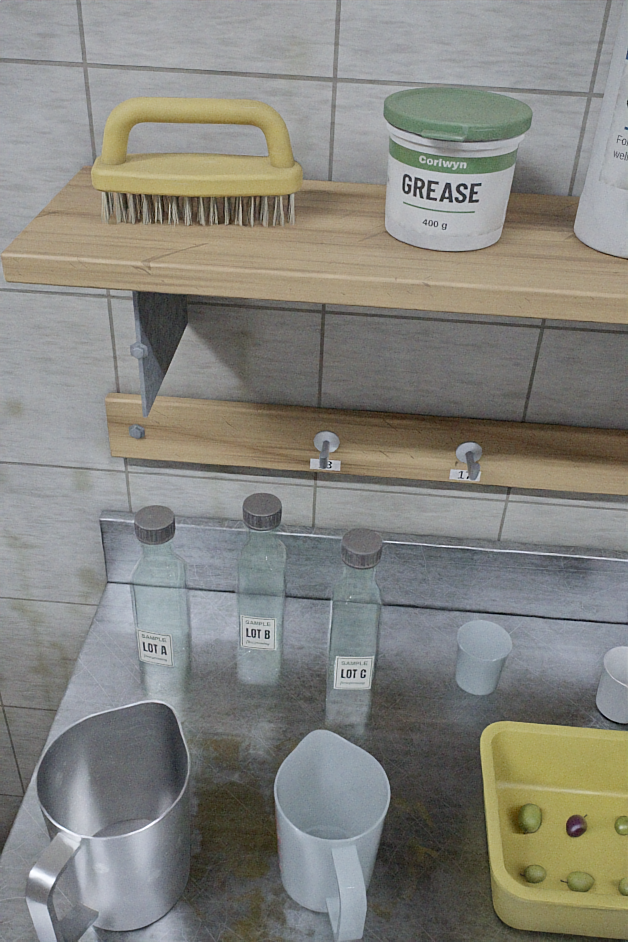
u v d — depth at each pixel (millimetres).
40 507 987
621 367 835
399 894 729
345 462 899
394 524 963
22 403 909
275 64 706
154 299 697
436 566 966
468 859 756
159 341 725
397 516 956
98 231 638
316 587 997
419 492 936
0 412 917
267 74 710
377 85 709
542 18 673
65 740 685
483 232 628
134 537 975
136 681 899
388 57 697
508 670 930
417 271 602
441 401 871
